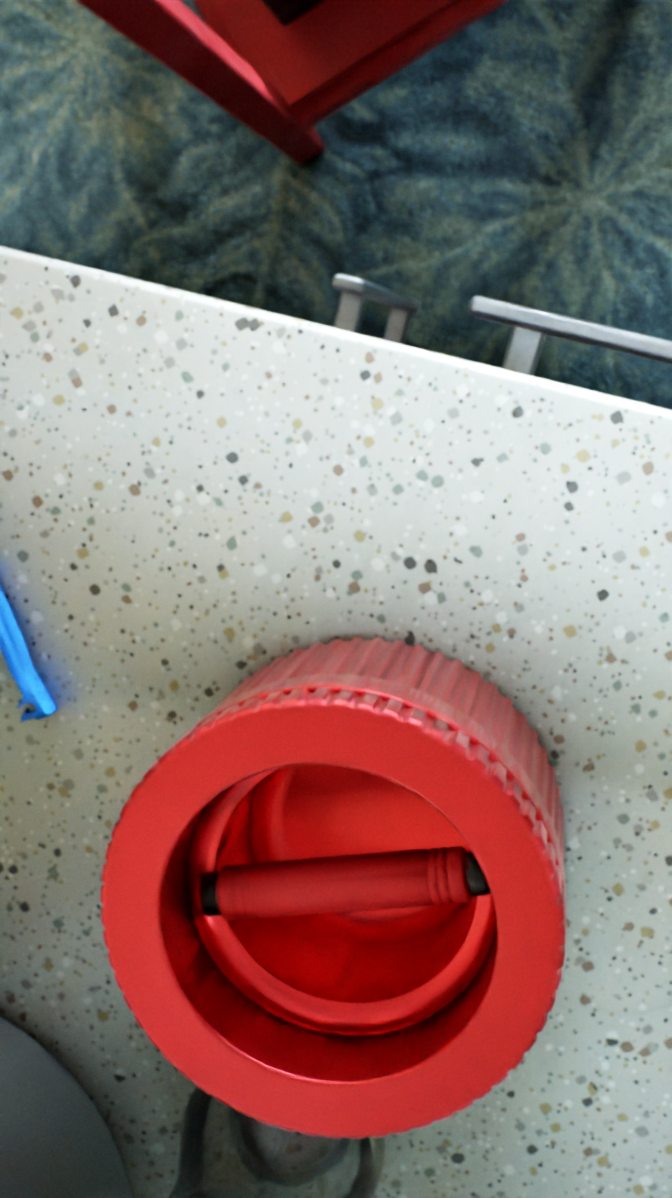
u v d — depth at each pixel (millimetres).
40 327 364
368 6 1050
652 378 1208
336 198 1229
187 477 365
